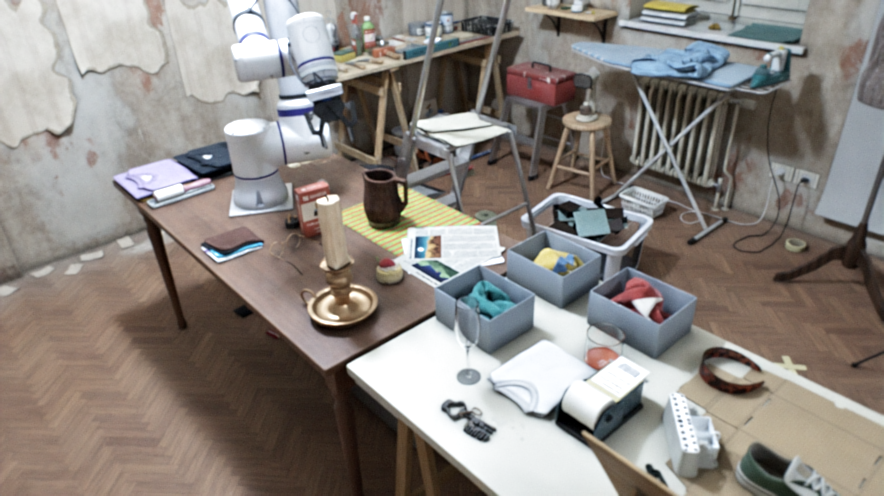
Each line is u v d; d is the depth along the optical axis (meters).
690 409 1.348
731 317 2.923
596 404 1.318
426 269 1.961
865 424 1.367
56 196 3.467
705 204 3.874
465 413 1.416
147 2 3.412
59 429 2.481
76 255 3.631
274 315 1.788
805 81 3.267
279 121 2.299
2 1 3.004
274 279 1.947
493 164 4.507
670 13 3.689
